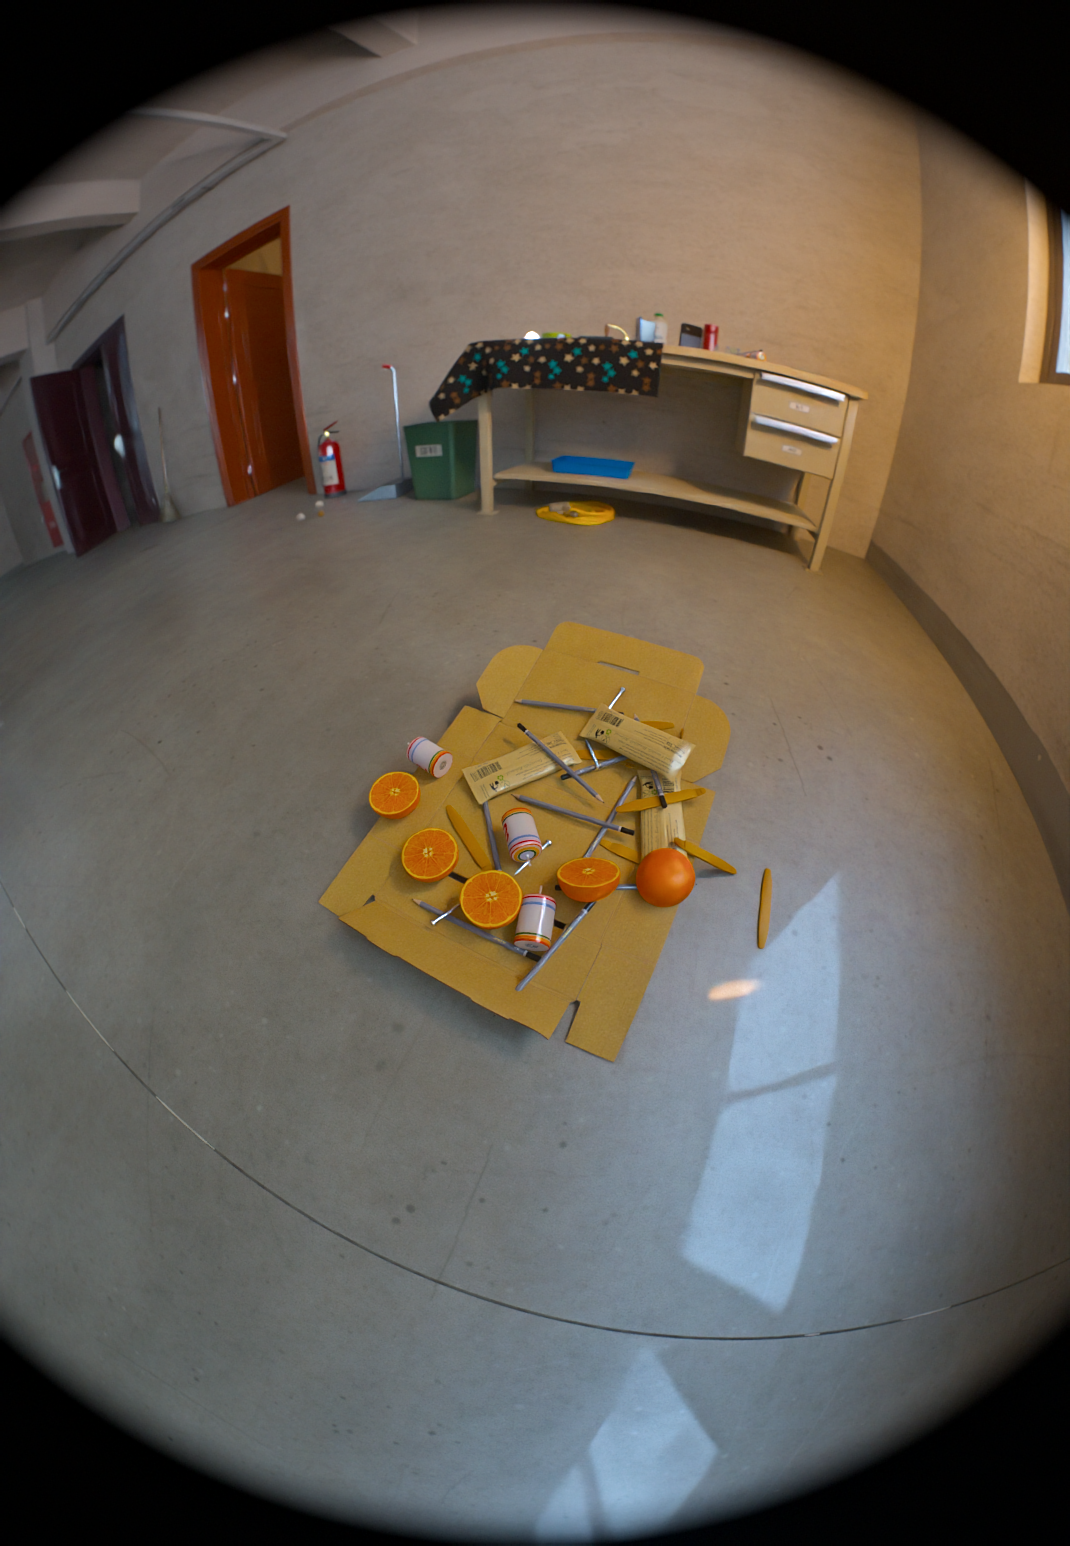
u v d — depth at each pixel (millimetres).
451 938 508
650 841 553
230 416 2385
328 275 1434
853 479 1574
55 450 2104
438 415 1454
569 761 641
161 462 2655
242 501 2902
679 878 496
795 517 1487
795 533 1844
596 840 570
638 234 1057
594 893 479
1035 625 633
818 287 964
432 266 1372
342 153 730
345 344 1791
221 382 2133
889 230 544
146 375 1994
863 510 1655
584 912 500
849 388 936
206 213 916
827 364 1234
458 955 484
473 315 1573
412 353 1793
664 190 825
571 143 689
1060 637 542
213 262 1291
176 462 2633
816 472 1229
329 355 1855
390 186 961
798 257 886
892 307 859
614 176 818
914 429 1145
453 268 1372
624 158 718
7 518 3951
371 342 1768
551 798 621
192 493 2845
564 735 681
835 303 988
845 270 832
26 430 2474
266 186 846
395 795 600
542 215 1069
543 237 1169
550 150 740
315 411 2160
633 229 1041
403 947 465
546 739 663
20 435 2540
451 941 505
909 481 1271
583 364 1205
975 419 716
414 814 618
